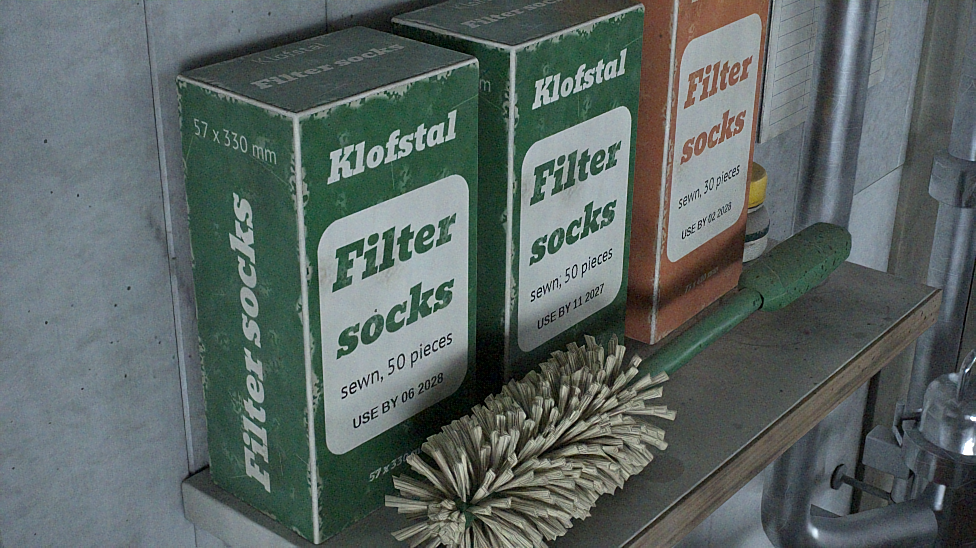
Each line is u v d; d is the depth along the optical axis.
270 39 0.621
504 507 0.559
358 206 0.562
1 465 0.572
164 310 0.617
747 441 0.690
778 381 0.745
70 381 0.587
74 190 0.561
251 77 0.562
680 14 0.699
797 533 1.065
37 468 0.587
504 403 0.604
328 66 0.577
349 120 0.544
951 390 1.090
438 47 0.604
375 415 0.610
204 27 0.589
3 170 0.532
